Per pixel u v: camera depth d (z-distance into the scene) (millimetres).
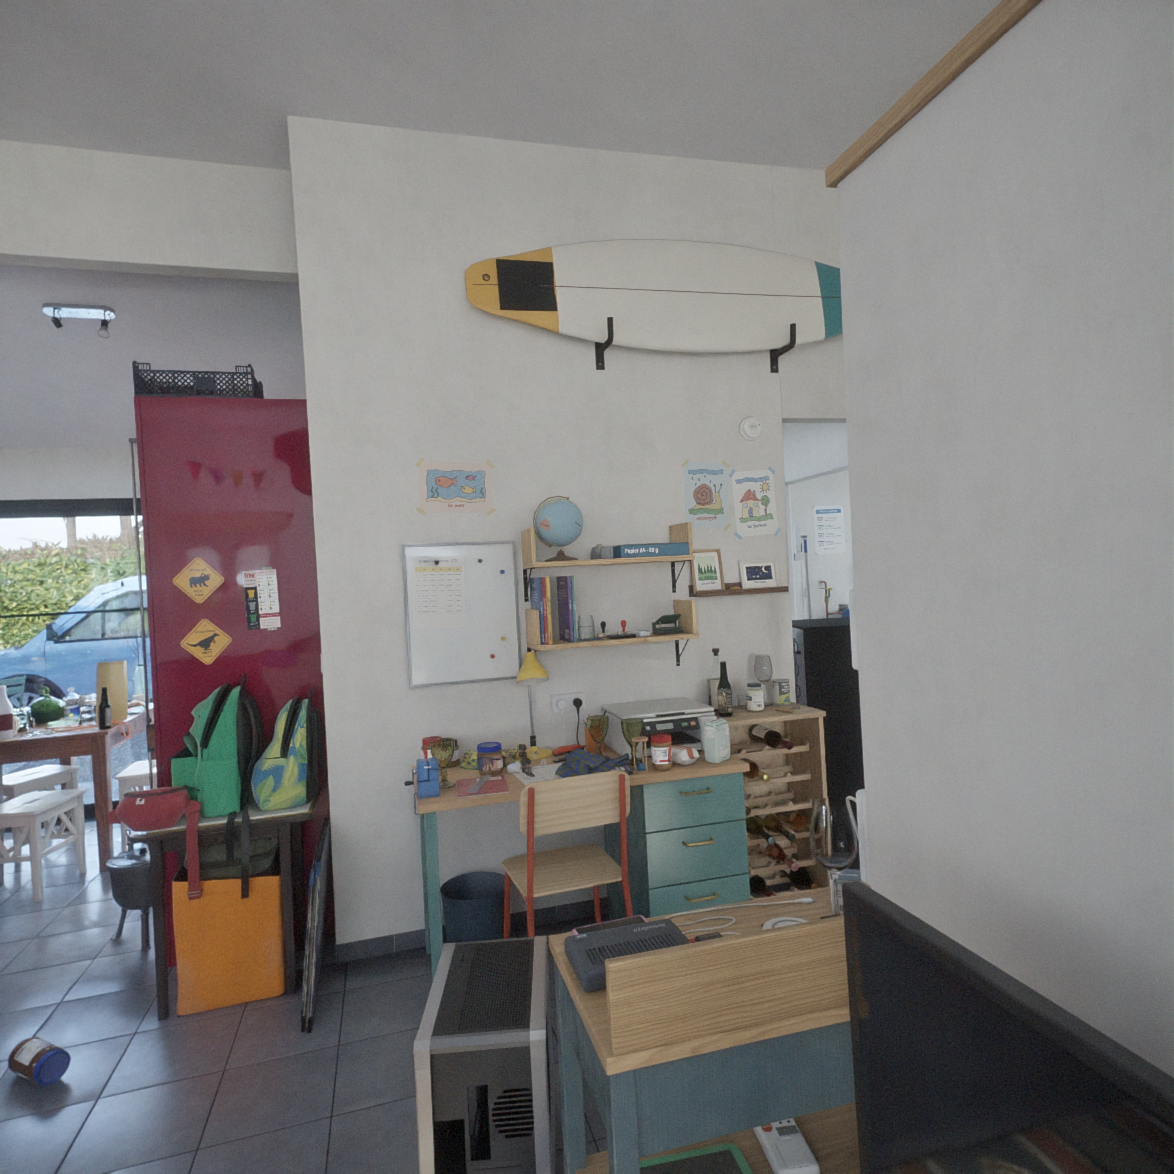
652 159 3353
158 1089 2314
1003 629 871
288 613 3163
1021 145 820
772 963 1115
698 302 3304
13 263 3157
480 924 2810
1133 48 704
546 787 2425
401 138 3075
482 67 2743
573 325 3154
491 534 3162
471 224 3146
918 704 1015
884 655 1078
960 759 948
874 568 1088
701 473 3409
